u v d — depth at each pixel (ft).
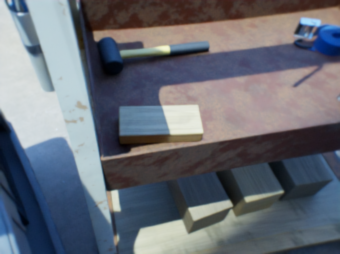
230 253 3.365
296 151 2.376
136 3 2.979
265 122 2.626
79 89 1.429
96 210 2.162
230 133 2.525
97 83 2.717
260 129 2.577
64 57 1.304
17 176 3.598
